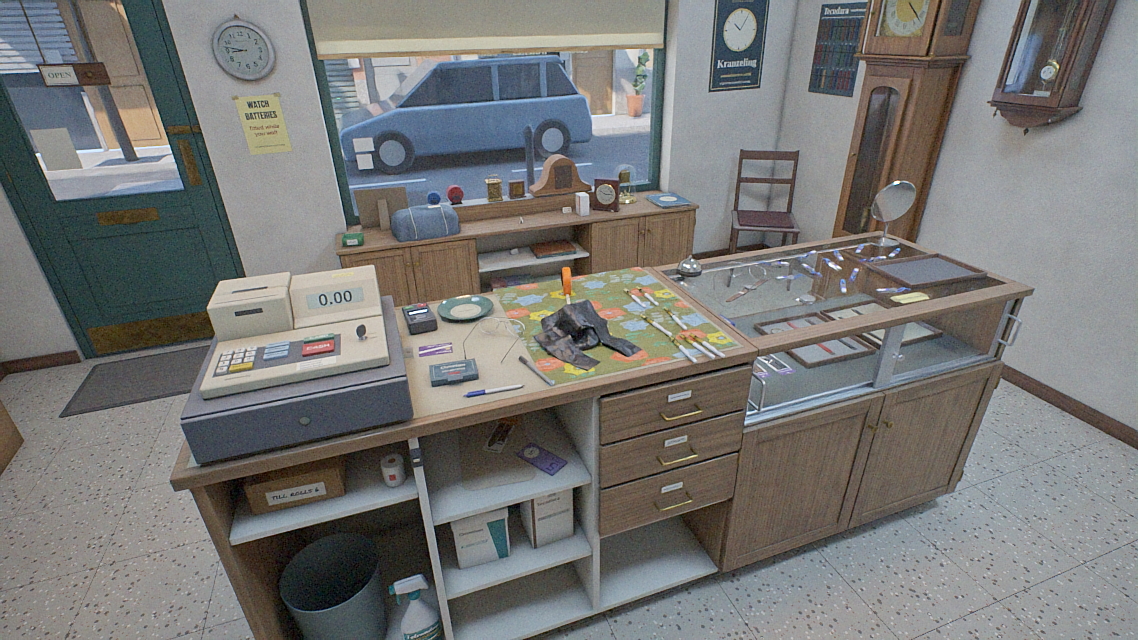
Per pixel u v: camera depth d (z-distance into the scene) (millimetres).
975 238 2954
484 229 3461
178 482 1075
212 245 3259
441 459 1550
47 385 3052
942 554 1983
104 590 1916
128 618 1822
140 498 2294
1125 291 2391
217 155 3061
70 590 1918
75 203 2957
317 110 3131
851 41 3460
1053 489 2247
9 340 3099
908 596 1841
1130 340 2404
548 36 3488
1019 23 2462
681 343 1482
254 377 1116
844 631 1740
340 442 1158
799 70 3906
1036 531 2065
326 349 1194
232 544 1198
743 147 4156
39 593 1910
